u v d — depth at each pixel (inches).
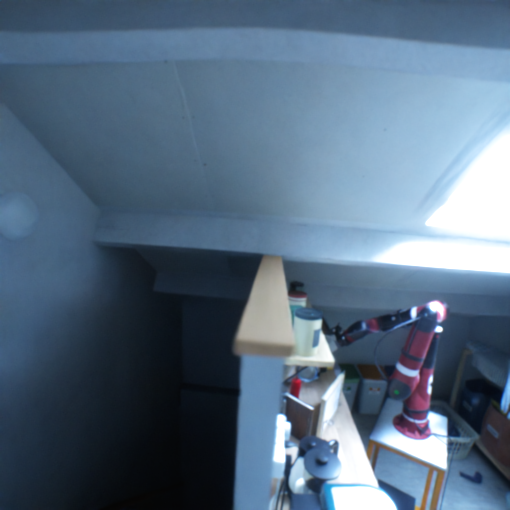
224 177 43.04
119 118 33.12
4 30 18.12
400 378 48.64
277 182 43.13
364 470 42.30
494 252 51.45
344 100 28.78
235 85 28.33
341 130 32.67
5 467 34.82
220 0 19.28
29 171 36.30
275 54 18.81
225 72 26.96
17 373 36.04
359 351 116.61
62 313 45.51
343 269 73.08
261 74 26.93
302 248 52.11
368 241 52.64
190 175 43.18
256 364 15.37
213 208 51.60
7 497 35.53
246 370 15.44
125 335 69.40
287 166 39.61
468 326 112.94
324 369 72.65
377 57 18.15
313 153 36.76
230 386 121.53
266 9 18.48
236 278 87.80
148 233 53.70
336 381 55.24
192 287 86.74
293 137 34.53
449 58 17.46
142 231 53.91
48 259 41.64
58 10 19.31
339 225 53.62
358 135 33.04
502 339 94.41
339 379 56.04
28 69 27.04
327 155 36.82
